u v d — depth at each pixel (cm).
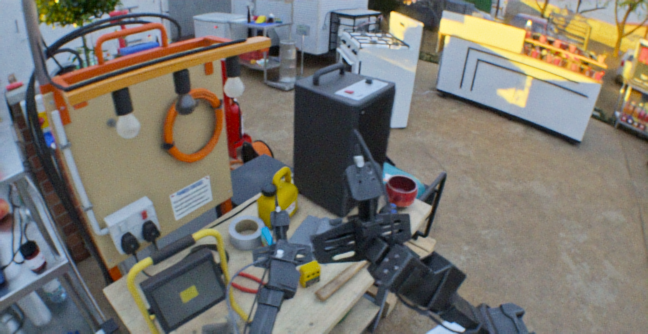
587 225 243.0
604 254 212.5
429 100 463.8
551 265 207.4
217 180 112.2
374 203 44.3
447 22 430.8
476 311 46.9
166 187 96.2
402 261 36.4
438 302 39.2
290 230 113.5
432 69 606.6
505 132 391.2
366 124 104.6
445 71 459.7
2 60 317.8
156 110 84.3
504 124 412.2
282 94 454.4
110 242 86.1
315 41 512.7
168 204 99.0
